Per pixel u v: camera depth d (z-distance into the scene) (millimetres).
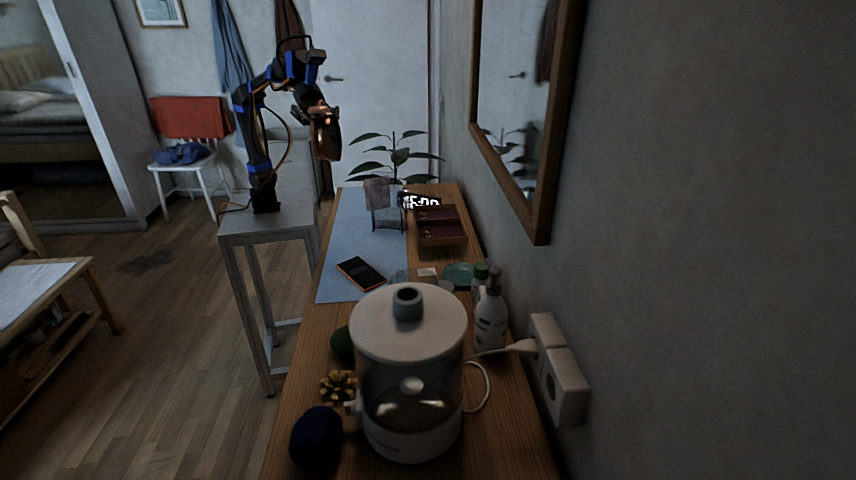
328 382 806
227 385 1907
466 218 1440
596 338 564
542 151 660
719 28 328
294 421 762
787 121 274
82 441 1671
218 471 1565
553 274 715
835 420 252
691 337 376
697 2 350
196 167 3038
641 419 464
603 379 550
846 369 245
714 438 353
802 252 268
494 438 732
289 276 2635
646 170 433
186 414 1776
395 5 2832
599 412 565
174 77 3185
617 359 511
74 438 1682
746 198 310
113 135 2858
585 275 590
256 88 1268
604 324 540
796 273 273
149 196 3238
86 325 2049
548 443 724
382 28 2898
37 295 1749
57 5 2429
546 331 687
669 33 387
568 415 612
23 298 1734
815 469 266
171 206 3501
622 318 494
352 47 2949
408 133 2012
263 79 1252
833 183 247
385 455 688
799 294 272
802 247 268
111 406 1812
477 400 800
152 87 3207
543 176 663
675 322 398
